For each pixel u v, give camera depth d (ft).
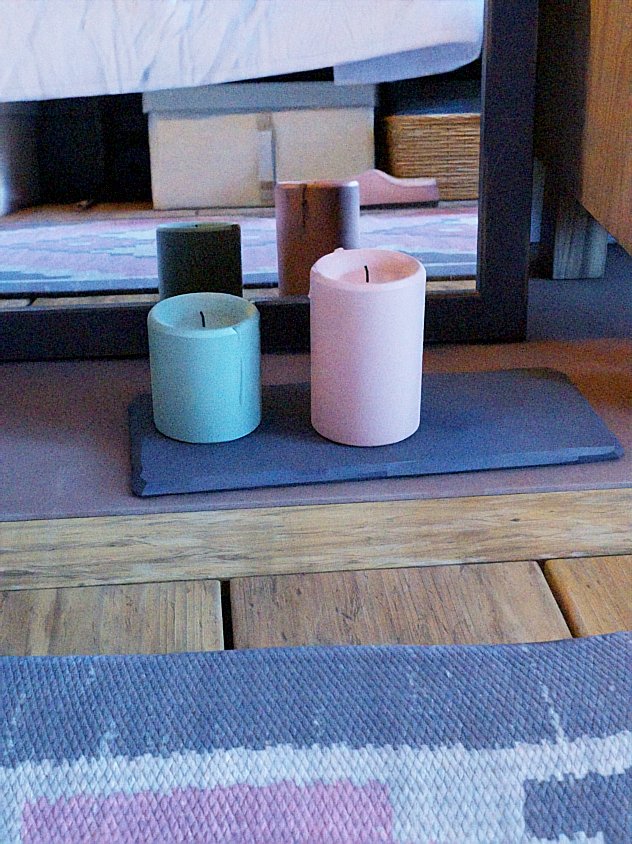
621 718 1.802
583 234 3.381
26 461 2.537
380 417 2.490
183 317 2.568
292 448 2.519
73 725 1.795
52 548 2.251
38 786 1.687
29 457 2.552
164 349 2.465
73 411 2.736
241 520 2.334
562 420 2.624
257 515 2.349
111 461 2.536
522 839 1.599
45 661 1.934
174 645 2.001
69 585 2.154
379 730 1.784
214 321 2.555
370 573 2.178
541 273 3.482
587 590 2.131
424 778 1.697
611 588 2.136
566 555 2.230
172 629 2.038
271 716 1.811
